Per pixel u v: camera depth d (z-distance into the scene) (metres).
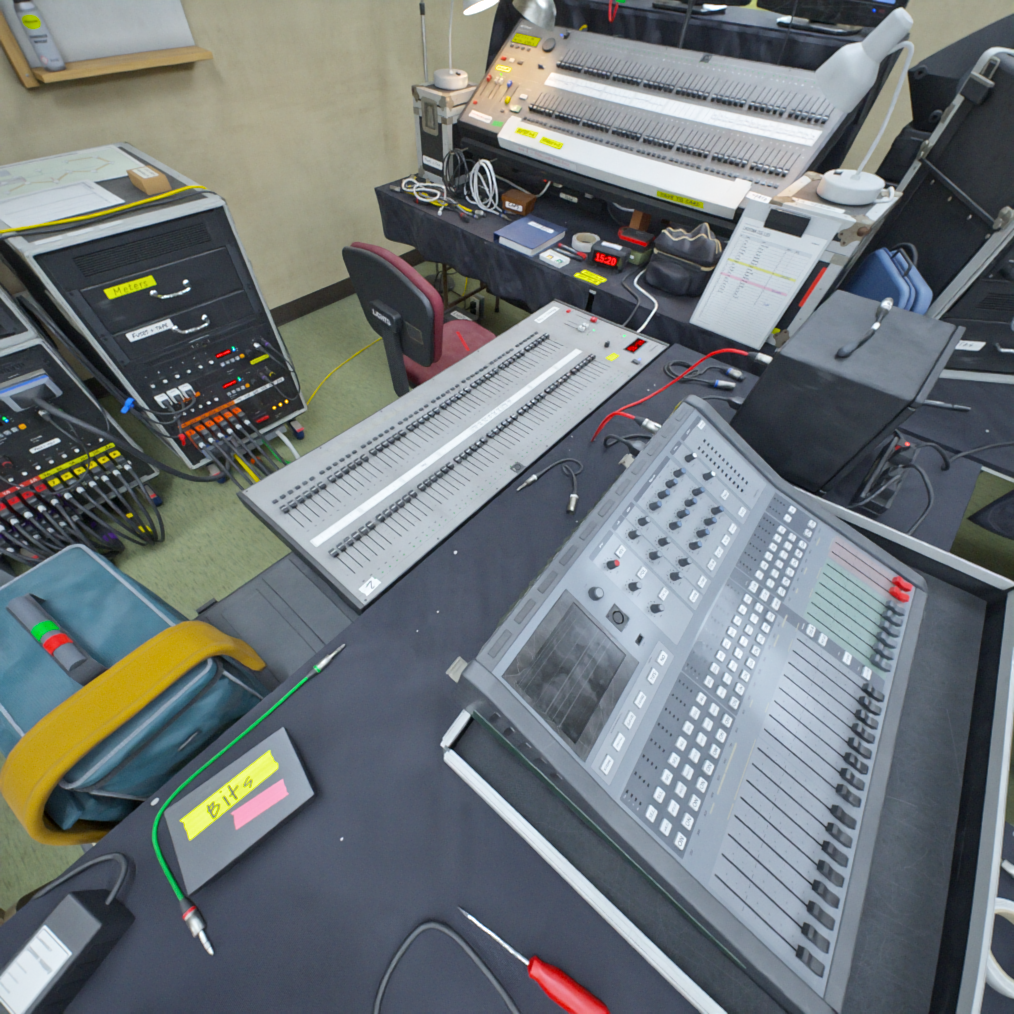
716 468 0.806
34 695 0.637
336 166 2.493
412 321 1.379
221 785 0.641
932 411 1.232
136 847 0.642
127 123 1.850
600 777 0.546
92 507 1.703
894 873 0.626
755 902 0.536
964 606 0.862
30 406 1.368
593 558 0.646
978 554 1.870
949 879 0.625
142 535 1.652
